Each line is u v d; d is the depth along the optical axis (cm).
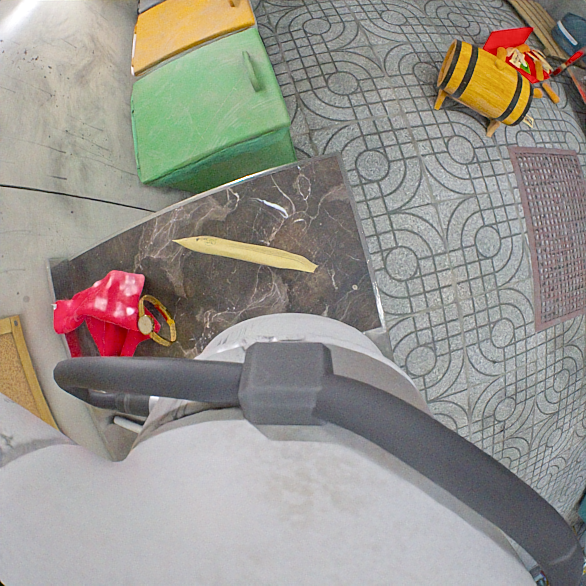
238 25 53.1
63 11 24.4
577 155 96.9
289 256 31.5
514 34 78.2
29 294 31.3
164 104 57.0
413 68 102.6
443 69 91.2
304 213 36.0
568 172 99.1
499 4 86.0
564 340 109.1
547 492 118.6
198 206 37.1
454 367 116.0
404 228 111.9
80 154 46.0
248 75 54.7
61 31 28.2
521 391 114.1
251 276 37.5
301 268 30.6
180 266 38.2
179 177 64.7
